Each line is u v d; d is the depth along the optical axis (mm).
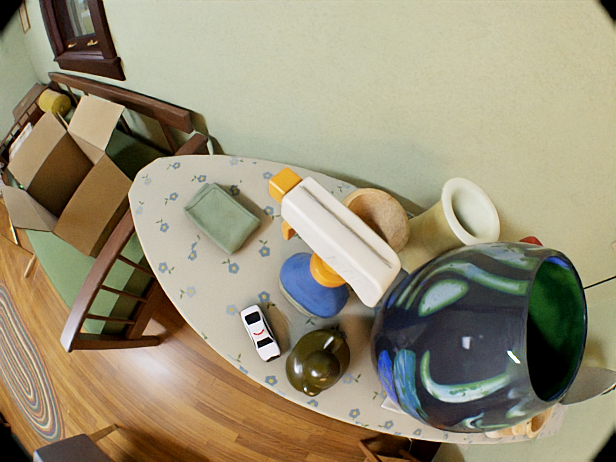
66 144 560
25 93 939
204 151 714
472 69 247
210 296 307
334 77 380
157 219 337
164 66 504
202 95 562
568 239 343
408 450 858
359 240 124
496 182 380
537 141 262
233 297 311
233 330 294
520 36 157
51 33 375
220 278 319
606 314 305
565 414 257
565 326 121
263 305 313
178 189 363
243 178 387
